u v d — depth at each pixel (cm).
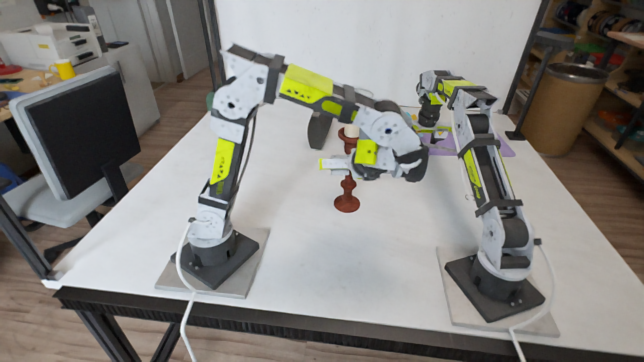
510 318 63.3
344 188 86.9
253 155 113.2
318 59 143.9
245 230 81.5
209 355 135.0
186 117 319.7
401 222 86.8
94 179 136.3
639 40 225.4
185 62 400.4
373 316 64.6
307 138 123.9
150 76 395.1
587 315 65.5
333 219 87.3
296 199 94.0
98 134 132.9
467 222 87.3
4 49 210.2
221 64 147.3
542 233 84.3
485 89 75.8
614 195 228.7
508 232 60.6
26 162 230.9
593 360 58.6
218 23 140.5
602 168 257.0
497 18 126.3
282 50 143.4
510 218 66.0
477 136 71.1
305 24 135.4
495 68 137.4
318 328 62.6
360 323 63.6
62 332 141.9
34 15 226.9
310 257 76.5
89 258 75.2
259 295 68.0
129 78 261.0
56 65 182.4
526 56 130.2
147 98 285.0
